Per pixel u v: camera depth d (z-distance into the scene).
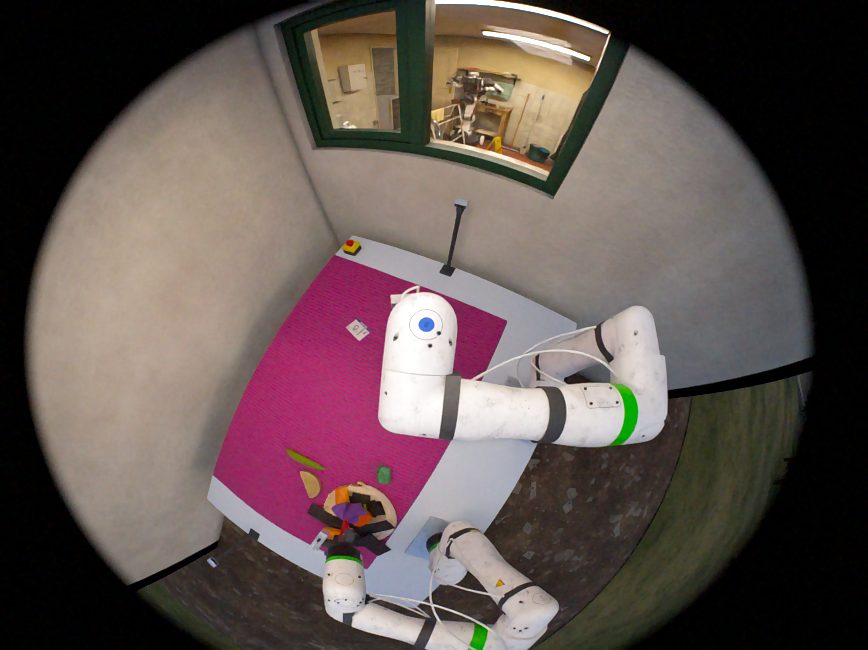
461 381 0.323
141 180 0.188
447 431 0.292
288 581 1.022
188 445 0.798
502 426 0.285
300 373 0.919
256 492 0.746
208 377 0.880
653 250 0.454
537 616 0.146
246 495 0.735
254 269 0.908
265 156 0.556
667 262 0.445
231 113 0.276
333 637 0.700
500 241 0.844
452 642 0.147
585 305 0.916
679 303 0.526
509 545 1.227
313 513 0.712
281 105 0.395
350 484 0.784
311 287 1.041
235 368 1.067
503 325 0.988
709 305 0.408
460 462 0.823
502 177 0.565
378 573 0.643
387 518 0.724
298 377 0.915
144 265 0.370
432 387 0.297
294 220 0.962
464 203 0.624
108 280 0.246
